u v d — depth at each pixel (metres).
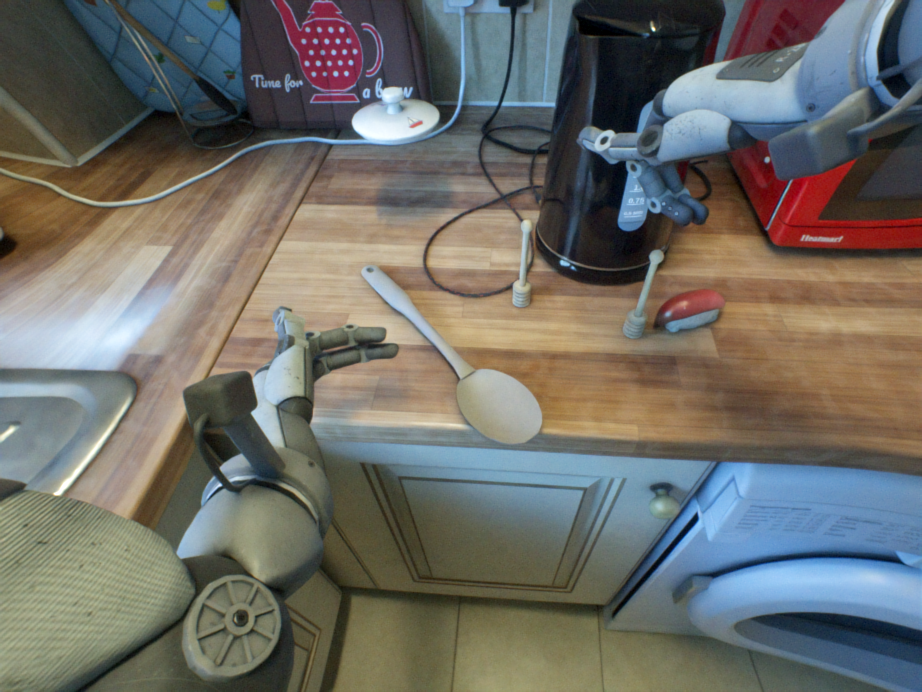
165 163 0.779
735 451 0.447
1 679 0.139
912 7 0.197
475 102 0.893
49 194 0.714
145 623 0.153
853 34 0.212
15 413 0.472
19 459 0.441
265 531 0.201
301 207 0.688
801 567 0.630
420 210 0.679
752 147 0.663
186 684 0.153
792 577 0.632
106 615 0.149
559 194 0.526
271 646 0.170
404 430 0.460
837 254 0.604
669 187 0.375
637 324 0.504
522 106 0.885
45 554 0.150
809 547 0.628
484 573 0.903
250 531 0.198
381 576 0.968
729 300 0.554
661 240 0.548
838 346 0.507
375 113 0.564
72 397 0.480
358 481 0.628
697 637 1.115
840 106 0.201
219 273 0.599
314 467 0.260
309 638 0.897
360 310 0.553
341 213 0.677
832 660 0.860
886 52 0.209
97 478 0.424
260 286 0.582
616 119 0.438
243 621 0.168
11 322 0.549
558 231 0.553
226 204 0.697
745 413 0.456
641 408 0.462
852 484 0.482
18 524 0.151
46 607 0.145
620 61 0.405
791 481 0.486
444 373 0.492
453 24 0.798
